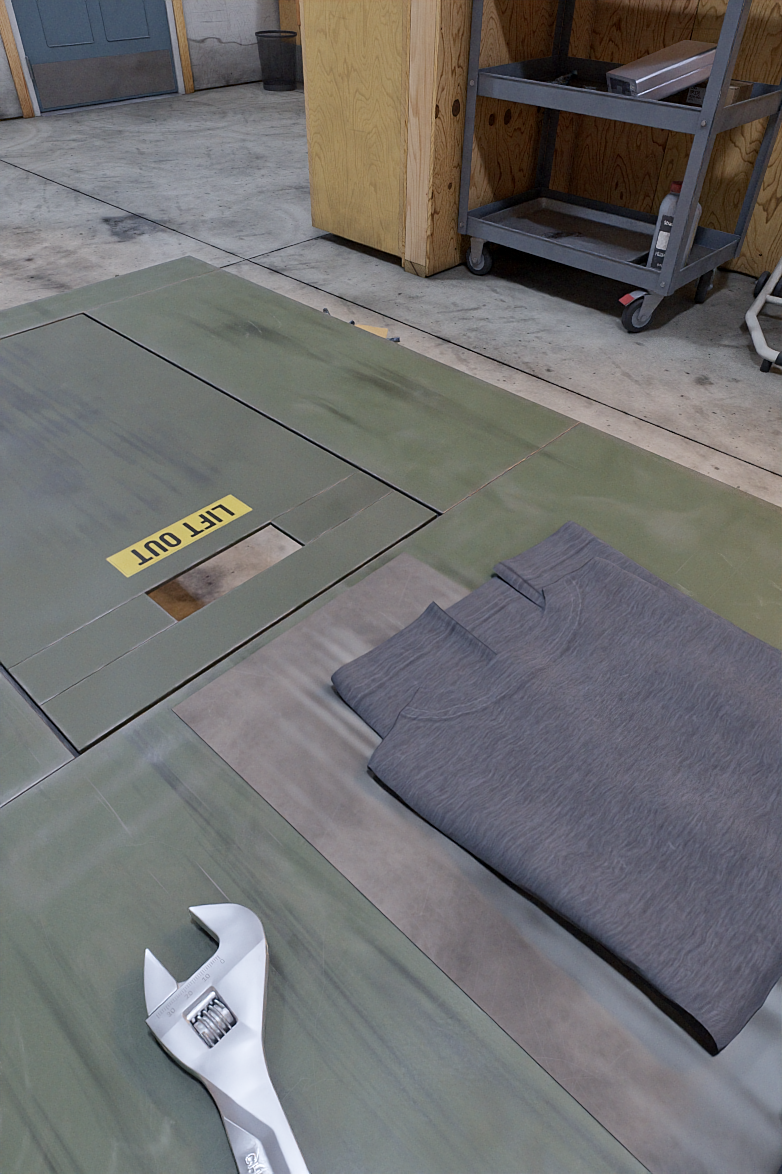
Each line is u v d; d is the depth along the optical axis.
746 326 2.167
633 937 0.326
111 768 0.405
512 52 2.198
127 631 0.481
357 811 0.387
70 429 0.662
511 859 0.354
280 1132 0.277
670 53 1.928
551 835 0.365
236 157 3.508
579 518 0.575
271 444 0.648
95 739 0.419
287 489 0.599
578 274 2.454
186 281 0.920
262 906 0.351
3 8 3.761
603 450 0.647
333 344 0.795
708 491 0.604
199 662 0.462
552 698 0.429
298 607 0.501
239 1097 0.285
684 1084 0.299
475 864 0.367
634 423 1.753
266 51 4.888
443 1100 0.295
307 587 0.514
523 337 2.093
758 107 1.867
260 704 0.438
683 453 1.660
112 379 0.732
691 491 0.604
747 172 2.303
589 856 0.358
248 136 3.821
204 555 0.538
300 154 3.564
